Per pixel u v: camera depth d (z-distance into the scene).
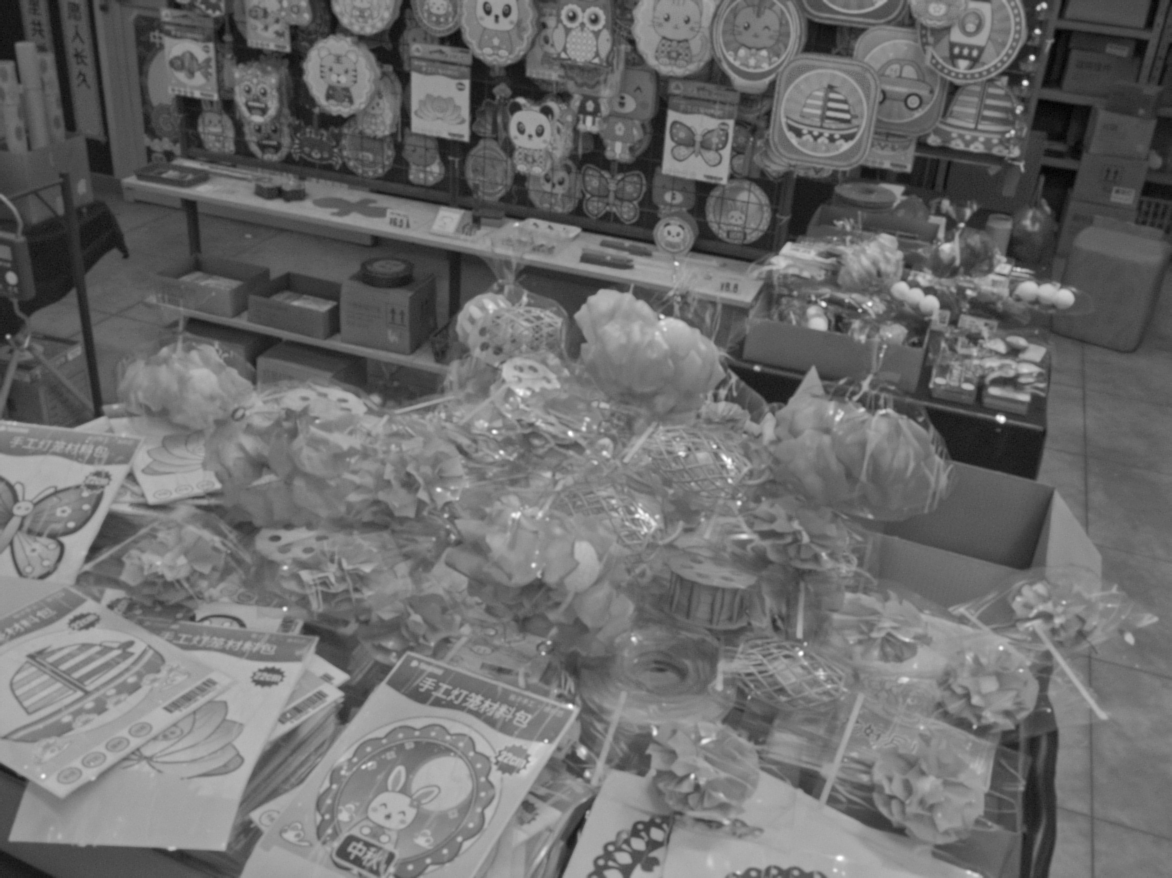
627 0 3.209
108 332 4.359
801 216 4.645
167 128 5.463
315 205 3.563
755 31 2.931
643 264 3.302
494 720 1.178
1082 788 2.595
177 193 3.608
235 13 3.649
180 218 5.540
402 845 1.078
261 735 1.160
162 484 1.485
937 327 2.952
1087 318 4.888
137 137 5.547
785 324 2.646
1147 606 3.242
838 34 3.057
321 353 3.926
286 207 3.533
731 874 1.203
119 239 3.470
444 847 1.070
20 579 1.385
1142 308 4.757
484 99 3.489
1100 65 5.810
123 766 1.121
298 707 1.224
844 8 2.934
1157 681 2.950
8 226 3.175
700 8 3.005
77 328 4.371
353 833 1.095
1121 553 3.478
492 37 3.236
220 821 1.080
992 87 2.892
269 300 3.717
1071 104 6.057
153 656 1.253
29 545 1.407
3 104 3.071
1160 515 3.694
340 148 3.735
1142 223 6.313
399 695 1.221
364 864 1.068
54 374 3.490
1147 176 5.894
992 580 1.663
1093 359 4.787
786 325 2.646
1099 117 5.607
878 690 1.456
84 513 1.439
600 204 3.501
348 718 1.450
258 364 3.878
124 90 5.441
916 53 2.869
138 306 4.590
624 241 3.466
